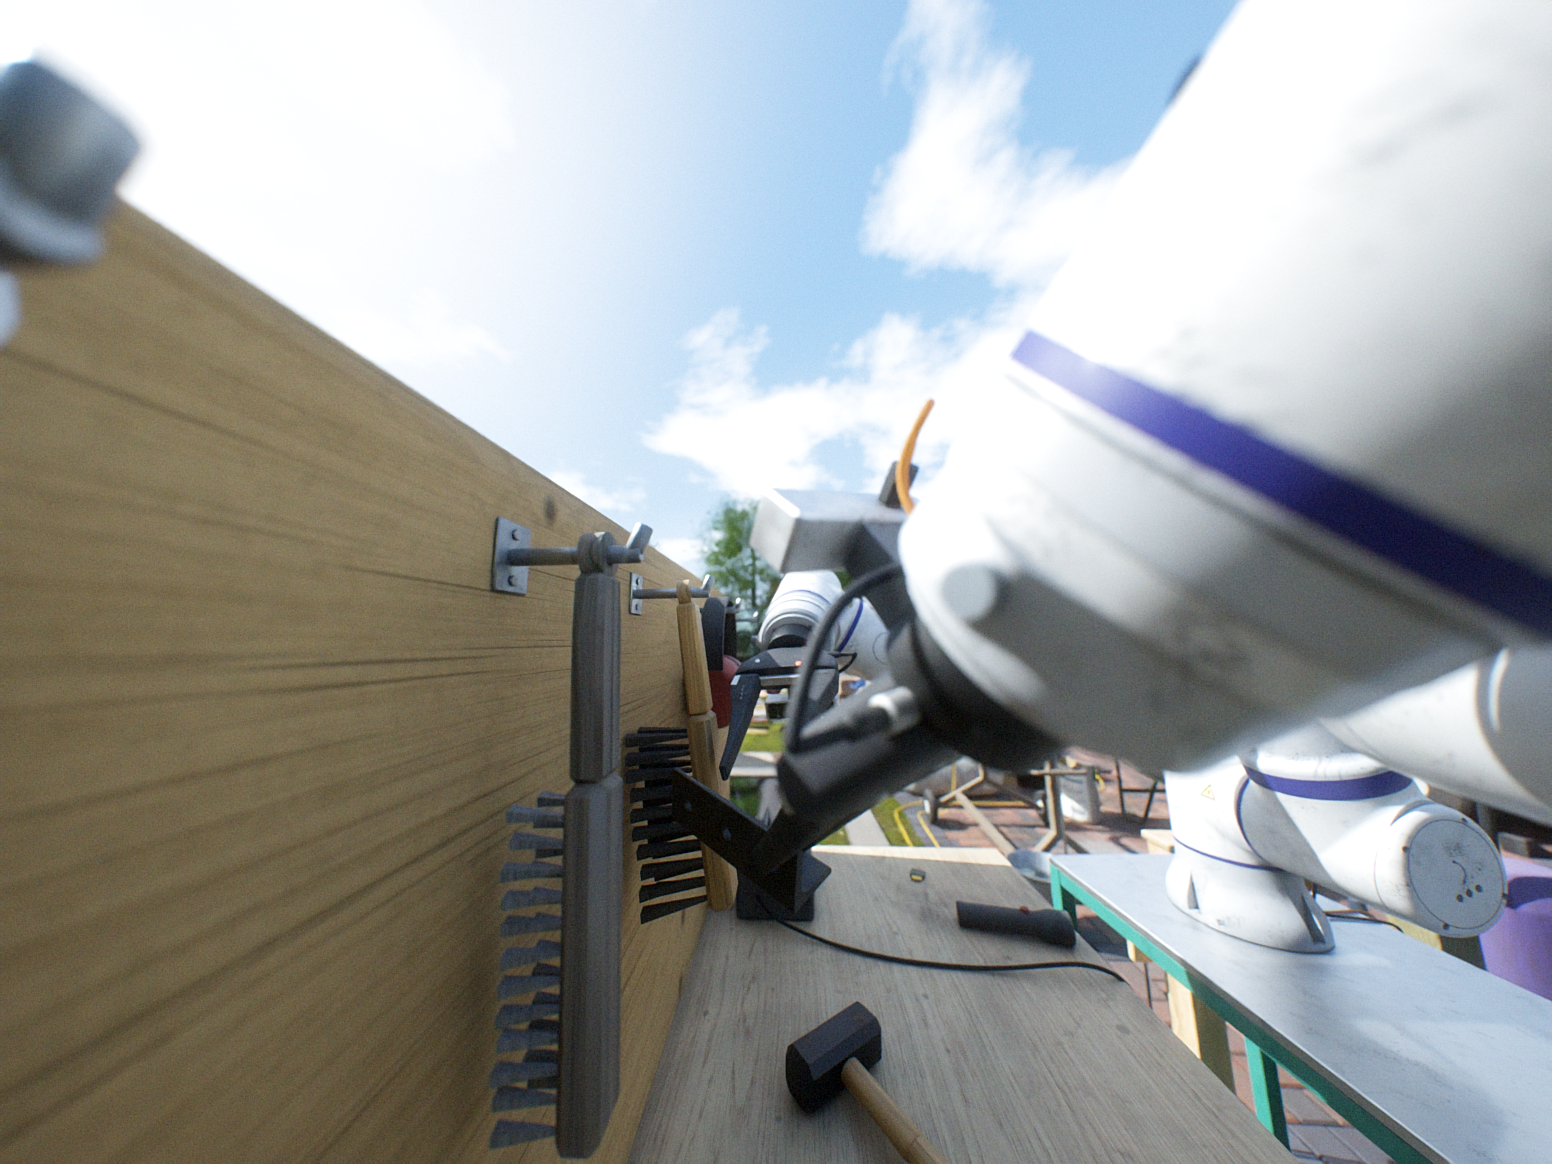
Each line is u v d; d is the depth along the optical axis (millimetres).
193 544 113
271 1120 127
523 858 245
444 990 189
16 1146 86
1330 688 67
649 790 382
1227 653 68
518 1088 192
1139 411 66
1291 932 680
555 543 286
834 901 754
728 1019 521
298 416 138
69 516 94
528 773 252
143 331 105
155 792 105
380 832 162
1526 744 111
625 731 396
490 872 219
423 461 185
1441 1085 474
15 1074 86
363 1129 153
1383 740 158
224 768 118
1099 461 71
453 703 198
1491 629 56
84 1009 94
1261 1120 900
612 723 223
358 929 153
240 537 123
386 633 166
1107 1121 406
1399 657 61
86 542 96
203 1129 112
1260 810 680
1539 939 1303
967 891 778
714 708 584
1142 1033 495
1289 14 56
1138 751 84
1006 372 102
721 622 591
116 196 53
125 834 101
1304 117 52
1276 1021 556
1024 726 110
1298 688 68
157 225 108
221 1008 117
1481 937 1376
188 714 112
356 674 154
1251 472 58
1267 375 55
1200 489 67
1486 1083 476
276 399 132
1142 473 67
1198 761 85
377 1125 158
